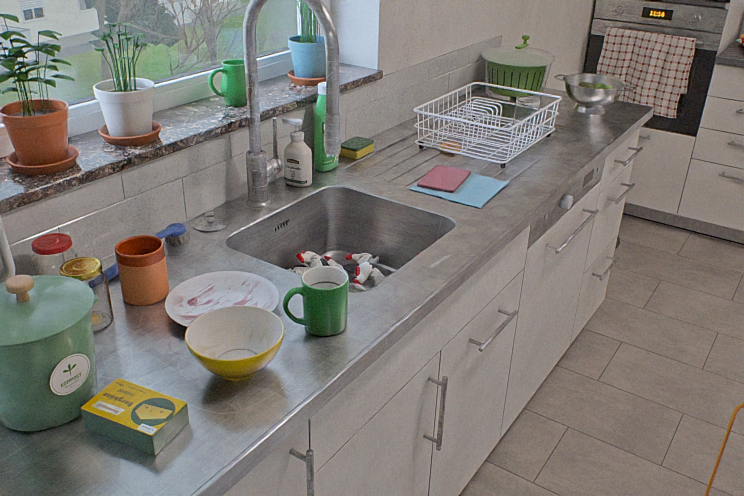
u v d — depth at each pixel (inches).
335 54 54.05
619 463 86.50
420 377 57.63
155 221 58.90
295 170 68.36
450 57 94.15
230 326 45.09
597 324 113.65
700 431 91.94
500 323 71.30
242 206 64.88
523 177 73.61
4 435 37.99
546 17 119.39
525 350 82.10
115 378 42.48
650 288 124.24
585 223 81.97
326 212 70.41
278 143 69.37
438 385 61.64
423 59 88.95
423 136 81.53
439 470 68.38
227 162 64.12
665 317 116.00
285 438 40.06
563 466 85.83
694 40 126.61
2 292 38.20
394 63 83.53
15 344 34.76
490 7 100.59
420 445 62.08
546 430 91.39
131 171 55.37
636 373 102.52
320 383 42.54
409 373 55.49
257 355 40.42
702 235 143.60
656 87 133.22
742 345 109.45
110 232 55.33
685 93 131.62
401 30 82.77
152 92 55.90
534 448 88.43
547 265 79.68
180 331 46.99
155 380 42.40
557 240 80.20
